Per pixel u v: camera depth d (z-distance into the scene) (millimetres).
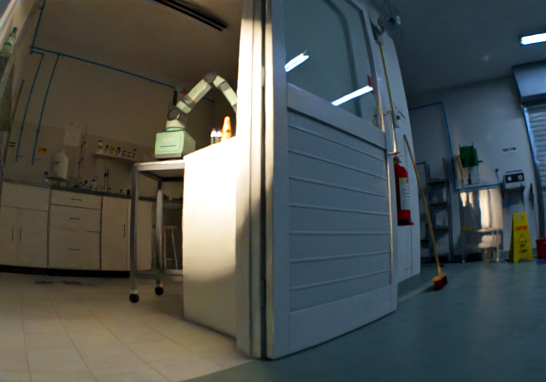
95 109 3357
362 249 1377
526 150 3364
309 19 1517
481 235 3815
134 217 1832
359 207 1397
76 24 2733
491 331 893
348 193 1349
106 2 2505
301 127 1194
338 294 1224
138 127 3816
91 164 3285
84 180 3193
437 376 659
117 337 1051
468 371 630
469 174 3742
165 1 2636
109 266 2780
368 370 802
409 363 801
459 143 4218
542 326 740
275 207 1033
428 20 2817
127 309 1565
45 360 659
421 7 2622
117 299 1803
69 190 2536
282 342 977
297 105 1177
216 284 1331
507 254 3456
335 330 1169
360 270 1349
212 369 853
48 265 2304
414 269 2330
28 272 2159
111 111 3528
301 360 943
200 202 1483
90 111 3304
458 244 4074
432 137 4568
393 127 1636
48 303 1354
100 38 3122
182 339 1144
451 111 4336
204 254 1416
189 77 4397
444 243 4058
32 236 2208
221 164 1400
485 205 3823
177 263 3836
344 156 1366
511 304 1173
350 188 1359
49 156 2875
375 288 1427
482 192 3879
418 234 2482
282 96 1127
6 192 2043
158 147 1974
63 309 1307
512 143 3547
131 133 3732
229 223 1313
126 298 1876
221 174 1391
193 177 1554
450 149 4276
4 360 544
